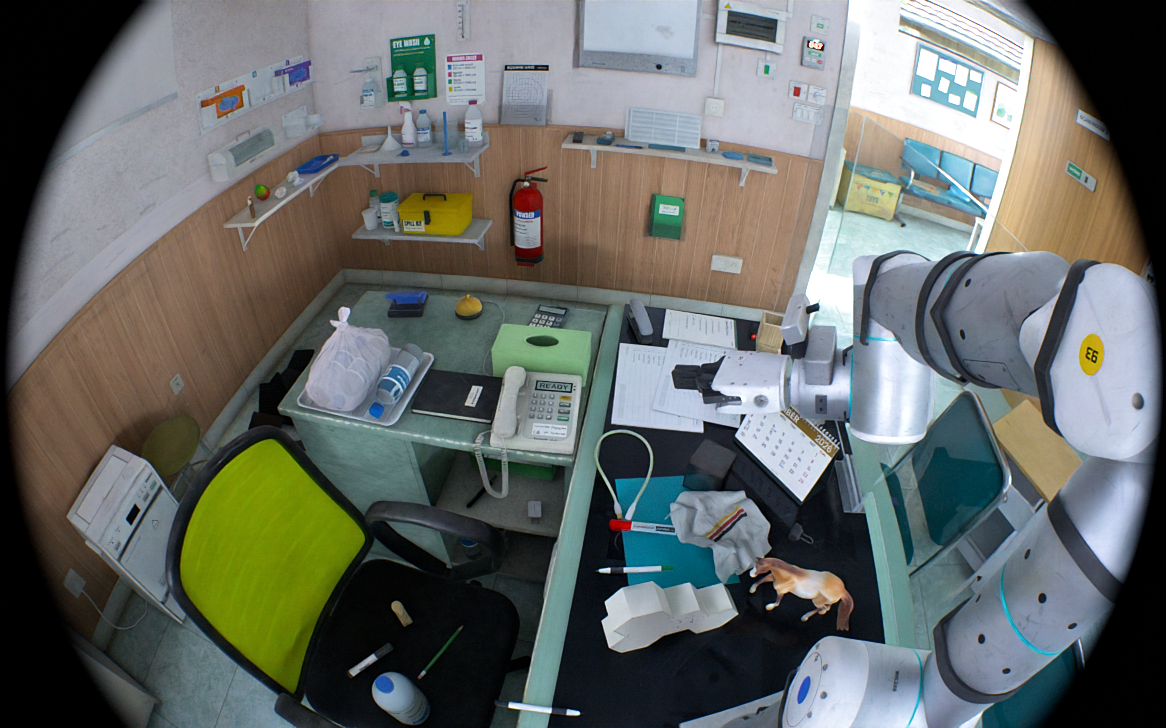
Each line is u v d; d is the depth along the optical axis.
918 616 1.489
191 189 1.602
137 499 1.150
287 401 1.231
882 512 1.009
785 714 0.414
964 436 1.170
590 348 1.364
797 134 2.127
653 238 2.617
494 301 1.596
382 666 1.003
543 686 0.744
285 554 0.944
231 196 1.871
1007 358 0.259
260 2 1.572
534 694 0.732
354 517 1.109
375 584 1.166
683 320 1.503
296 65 1.961
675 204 2.453
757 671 0.752
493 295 2.966
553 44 2.038
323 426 1.254
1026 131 1.666
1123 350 0.132
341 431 1.252
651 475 1.085
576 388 1.234
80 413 1.150
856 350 0.538
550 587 0.892
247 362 2.208
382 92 2.254
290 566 0.950
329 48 2.094
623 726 0.686
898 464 1.490
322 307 2.853
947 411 1.290
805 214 2.374
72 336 1.088
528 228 2.498
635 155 2.344
